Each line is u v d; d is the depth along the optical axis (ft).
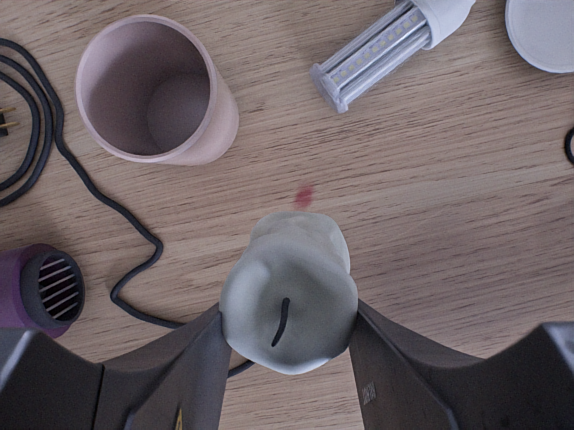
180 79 1.044
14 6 1.059
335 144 1.067
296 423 1.133
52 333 0.971
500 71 1.040
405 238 1.082
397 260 1.088
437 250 1.082
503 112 1.048
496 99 1.046
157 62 0.935
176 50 0.880
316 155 1.070
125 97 0.924
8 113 1.083
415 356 0.264
